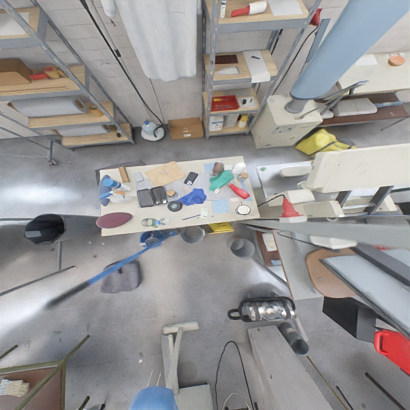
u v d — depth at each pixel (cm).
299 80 119.4
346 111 176.0
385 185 73.9
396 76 132.7
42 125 150.0
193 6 81.1
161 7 81.0
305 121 148.3
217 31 86.2
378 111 183.4
